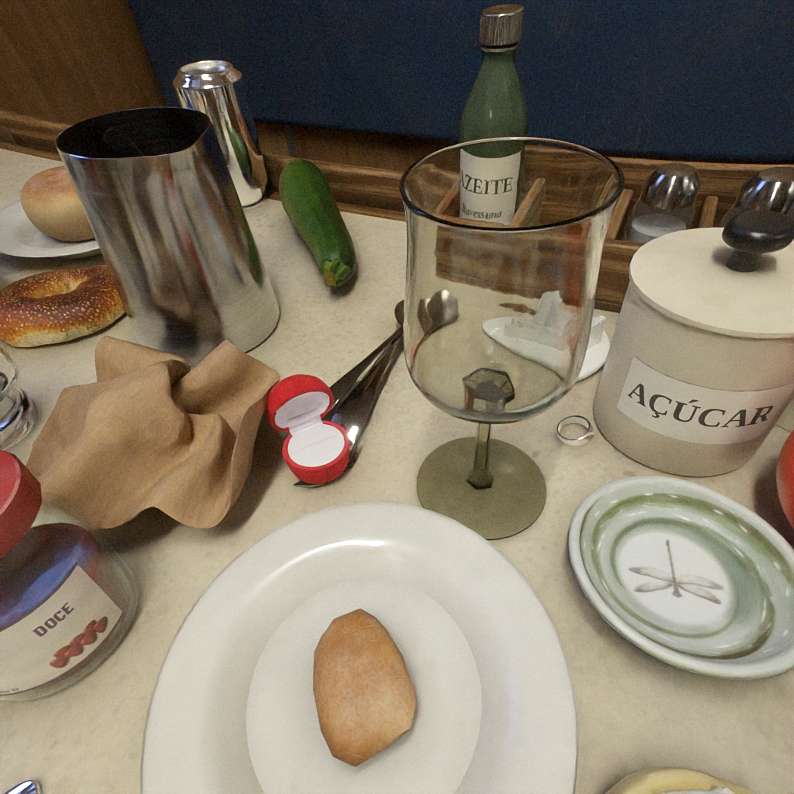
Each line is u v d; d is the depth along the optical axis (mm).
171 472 291
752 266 259
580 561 252
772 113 825
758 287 252
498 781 201
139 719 242
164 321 387
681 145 889
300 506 314
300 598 265
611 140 924
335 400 360
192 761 211
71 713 247
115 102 1214
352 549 271
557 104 924
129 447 295
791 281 254
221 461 310
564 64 884
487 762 209
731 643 237
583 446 331
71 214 524
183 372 355
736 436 284
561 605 263
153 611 276
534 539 289
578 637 252
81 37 1131
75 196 519
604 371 326
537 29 871
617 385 306
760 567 257
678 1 792
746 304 247
